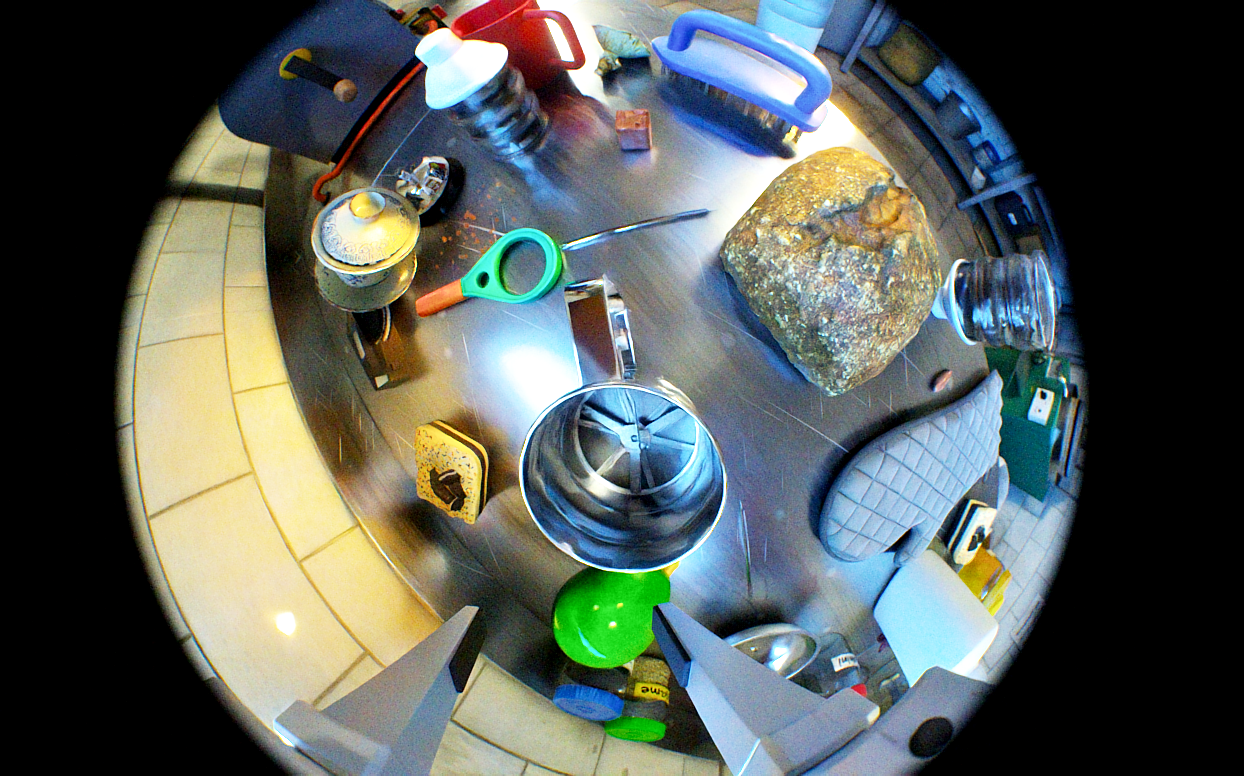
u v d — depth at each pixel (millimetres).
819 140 135
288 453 176
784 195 112
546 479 167
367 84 147
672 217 178
